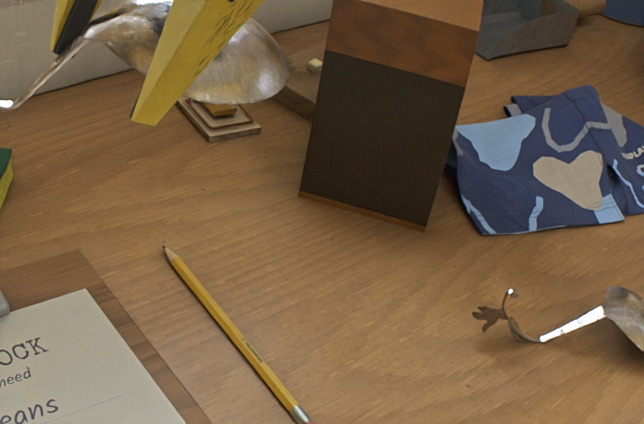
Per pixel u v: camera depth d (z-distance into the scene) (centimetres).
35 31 70.6
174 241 59.7
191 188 64.5
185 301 55.1
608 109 72.9
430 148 57.3
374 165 59.9
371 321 53.9
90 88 75.6
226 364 50.9
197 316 54.1
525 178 66.2
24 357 50.4
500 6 91.0
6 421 46.7
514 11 92.3
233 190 64.5
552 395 48.6
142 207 62.6
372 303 55.2
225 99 28.6
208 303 54.2
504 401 48.4
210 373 50.4
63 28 31.1
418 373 50.3
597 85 80.9
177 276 56.9
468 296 55.7
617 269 58.0
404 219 61.1
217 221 61.5
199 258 58.4
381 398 48.8
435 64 53.9
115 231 60.4
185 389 48.9
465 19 52.7
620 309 49.9
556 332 51.7
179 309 54.5
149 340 52.4
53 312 53.4
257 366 50.2
